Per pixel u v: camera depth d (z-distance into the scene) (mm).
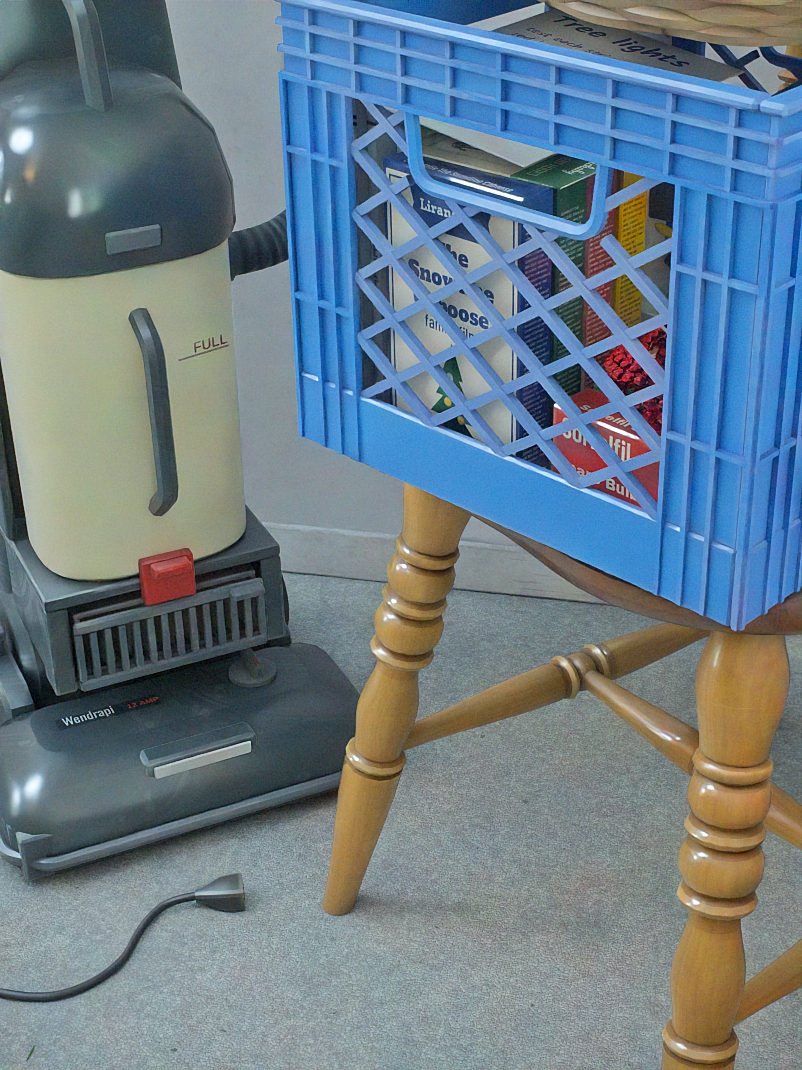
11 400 1409
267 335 1752
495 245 947
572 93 864
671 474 917
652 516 936
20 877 1464
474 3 1097
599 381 927
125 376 1361
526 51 874
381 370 1047
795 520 931
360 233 1054
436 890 1439
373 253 1048
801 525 933
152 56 1414
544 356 990
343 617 1795
